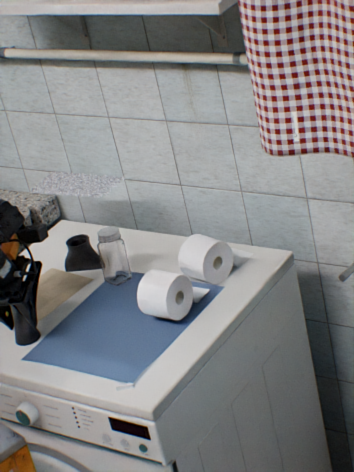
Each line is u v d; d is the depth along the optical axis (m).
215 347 1.929
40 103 2.442
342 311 2.271
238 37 2.054
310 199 2.162
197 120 2.216
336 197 2.124
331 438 2.492
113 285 2.159
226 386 1.977
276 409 2.147
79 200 2.540
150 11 1.877
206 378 1.915
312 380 2.269
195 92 2.181
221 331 1.943
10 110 2.509
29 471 1.797
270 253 2.142
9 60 2.425
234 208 2.286
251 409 2.062
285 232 2.243
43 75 2.391
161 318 2.018
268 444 2.138
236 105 2.141
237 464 2.044
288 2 1.384
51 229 2.433
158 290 1.950
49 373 1.938
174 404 1.839
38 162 2.550
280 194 2.198
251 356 2.041
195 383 1.887
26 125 2.506
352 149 1.435
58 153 2.496
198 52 2.081
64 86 2.373
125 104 2.302
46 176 2.560
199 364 1.891
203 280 2.074
